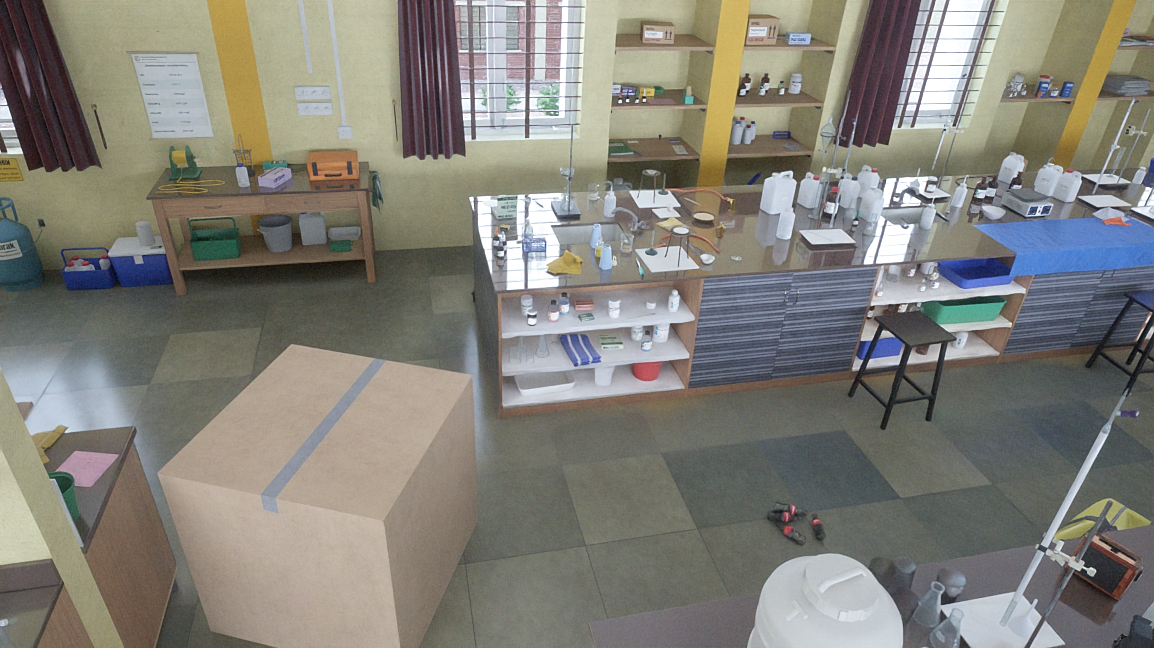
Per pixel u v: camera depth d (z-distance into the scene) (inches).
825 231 193.05
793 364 192.56
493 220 192.30
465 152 237.67
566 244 181.99
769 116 284.61
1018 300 200.65
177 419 173.94
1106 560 96.91
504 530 149.43
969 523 156.87
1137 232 204.92
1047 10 288.16
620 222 194.89
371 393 126.63
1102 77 284.12
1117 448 180.47
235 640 125.91
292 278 234.26
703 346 182.56
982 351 208.87
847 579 73.61
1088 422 188.87
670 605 135.89
